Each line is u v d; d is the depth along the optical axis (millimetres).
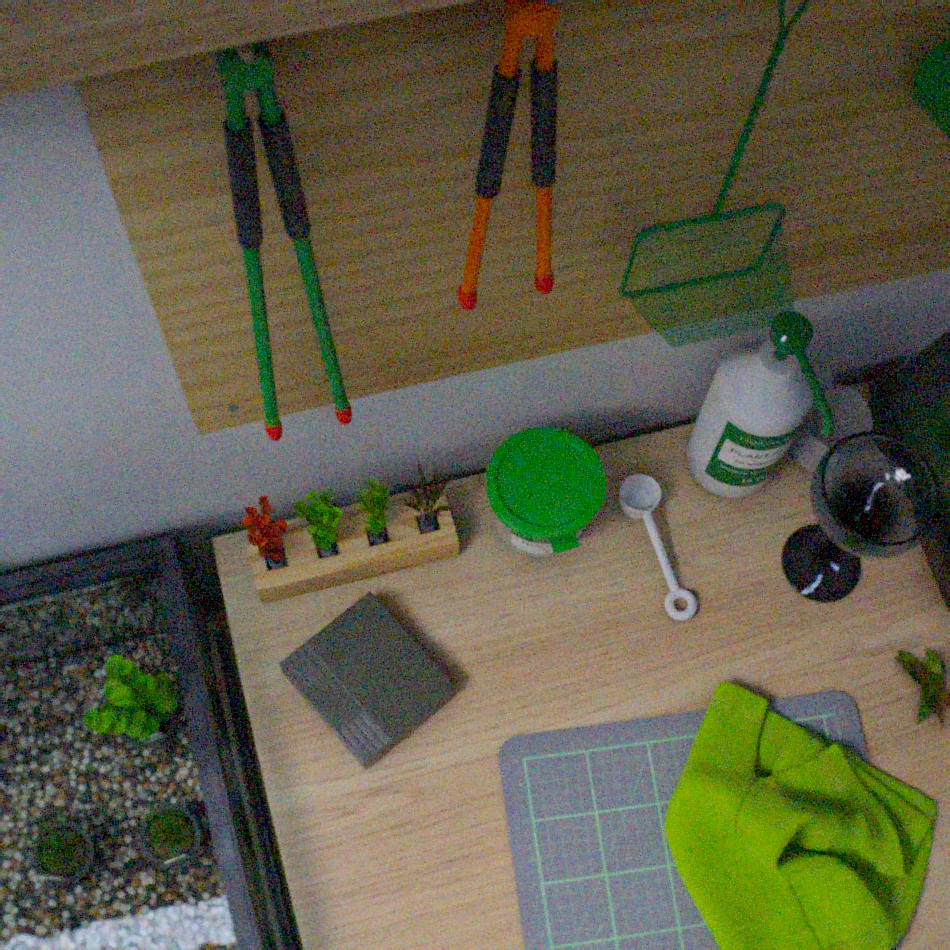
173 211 662
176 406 879
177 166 630
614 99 678
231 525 1087
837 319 1046
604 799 955
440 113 651
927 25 683
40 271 698
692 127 720
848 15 659
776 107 722
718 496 1073
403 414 988
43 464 899
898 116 762
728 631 1021
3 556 1017
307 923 910
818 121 746
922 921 919
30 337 753
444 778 962
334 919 912
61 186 639
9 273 691
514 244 784
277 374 848
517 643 1012
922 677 1001
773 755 962
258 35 322
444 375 915
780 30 597
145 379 836
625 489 1062
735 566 1046
